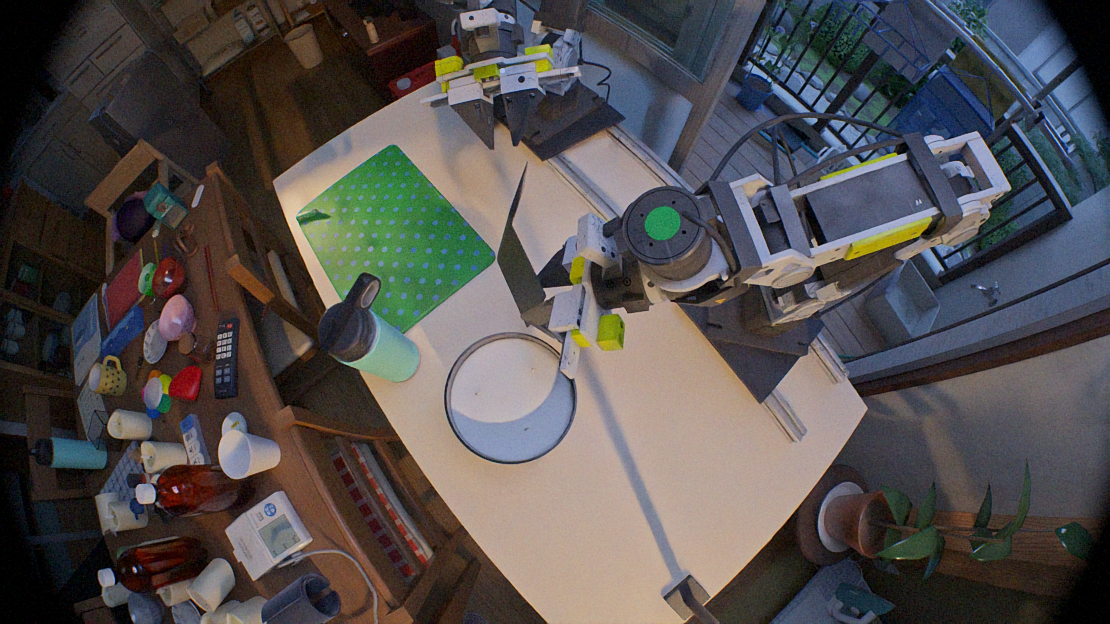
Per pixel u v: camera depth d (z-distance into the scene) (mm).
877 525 587
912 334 1442
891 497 550
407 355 514
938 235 222
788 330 536
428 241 647
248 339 640
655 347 611
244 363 624
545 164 712
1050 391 289
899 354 667
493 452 431
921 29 802
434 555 736
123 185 738
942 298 1418
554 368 466
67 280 913
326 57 1914
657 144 964
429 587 551
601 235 296
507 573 492
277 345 903
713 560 507
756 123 1848
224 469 467
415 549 751
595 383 588
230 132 1699
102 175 1447
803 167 1771
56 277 843
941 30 731
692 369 602
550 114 678
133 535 463
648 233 250
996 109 713
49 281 811
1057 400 277
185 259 677
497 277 633
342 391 1292
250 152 1641
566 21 500
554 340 606
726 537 519
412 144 718
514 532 513
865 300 1537
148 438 544
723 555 510
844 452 918
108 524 390
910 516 694
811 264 265
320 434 601
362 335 380
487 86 376
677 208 242
